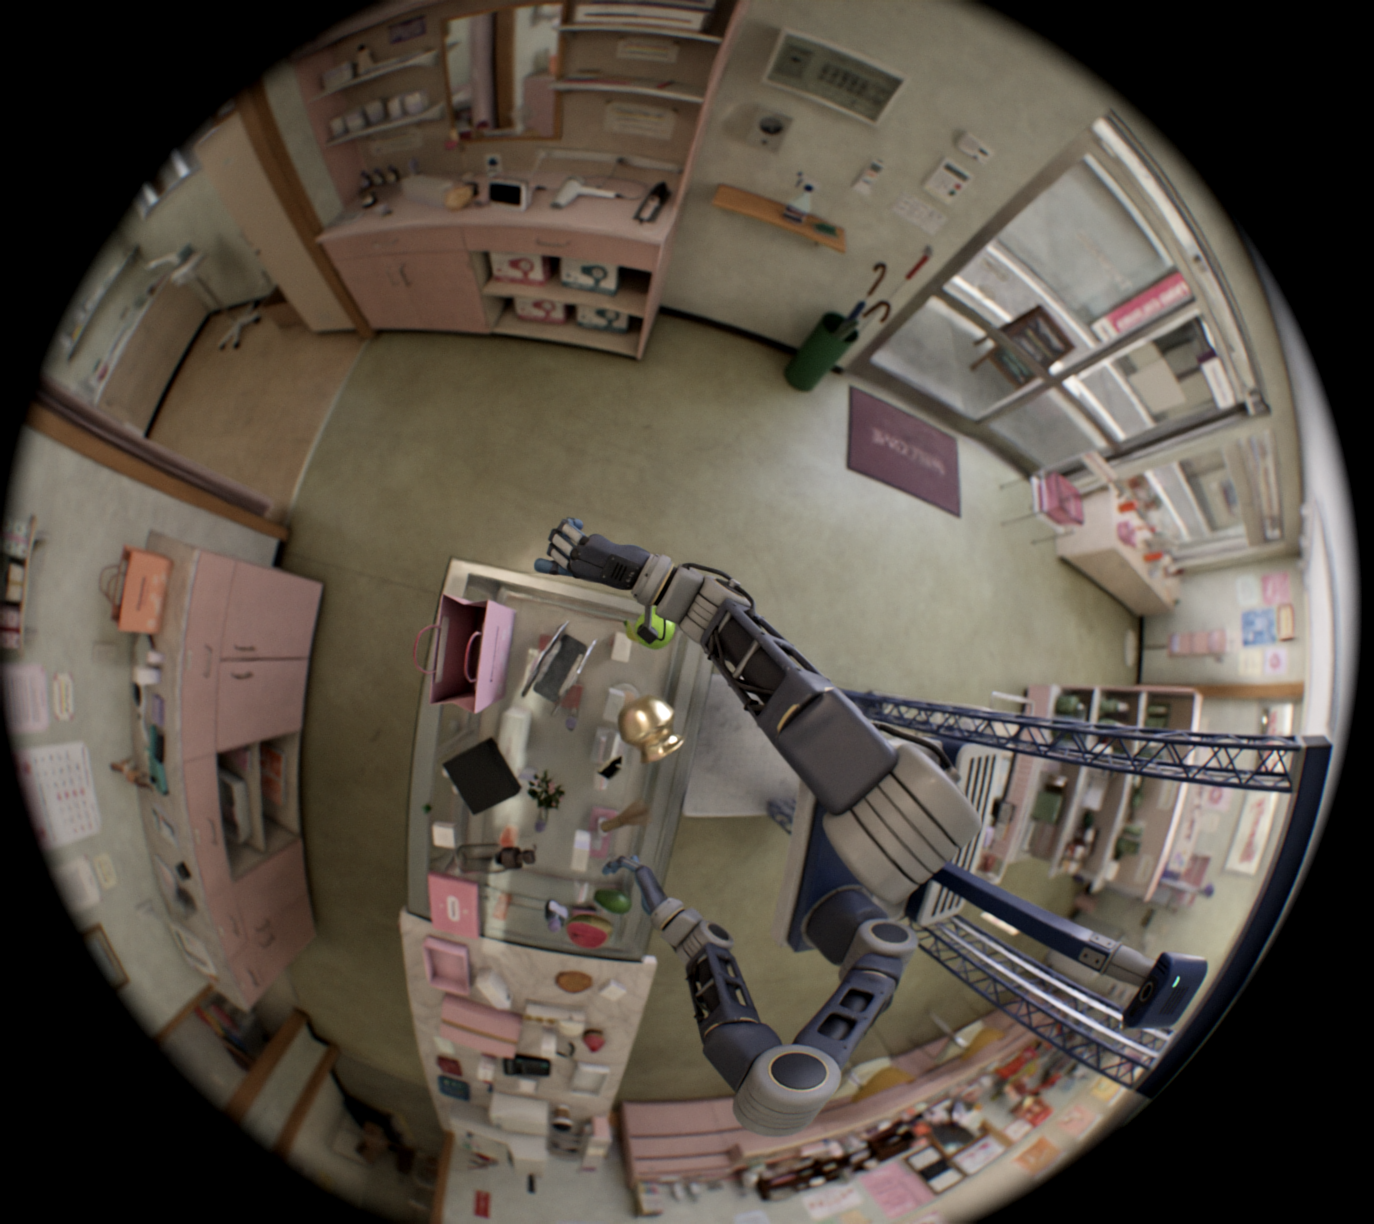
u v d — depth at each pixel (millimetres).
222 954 478
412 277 1225
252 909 785
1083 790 1558
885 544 2062
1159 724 1164
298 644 1320
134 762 490
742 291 1681
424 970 687
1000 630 2203
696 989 435
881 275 1262
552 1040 661
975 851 691
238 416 1421
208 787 717
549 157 945
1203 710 1696
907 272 1255
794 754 301
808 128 714
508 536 1721
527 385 1786
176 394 1237
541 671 812
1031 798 1856
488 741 763
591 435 1823
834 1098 1290
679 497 1873
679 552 1852
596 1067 713
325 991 1198
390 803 1509
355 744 1502
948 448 2235
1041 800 1818
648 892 598
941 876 550
